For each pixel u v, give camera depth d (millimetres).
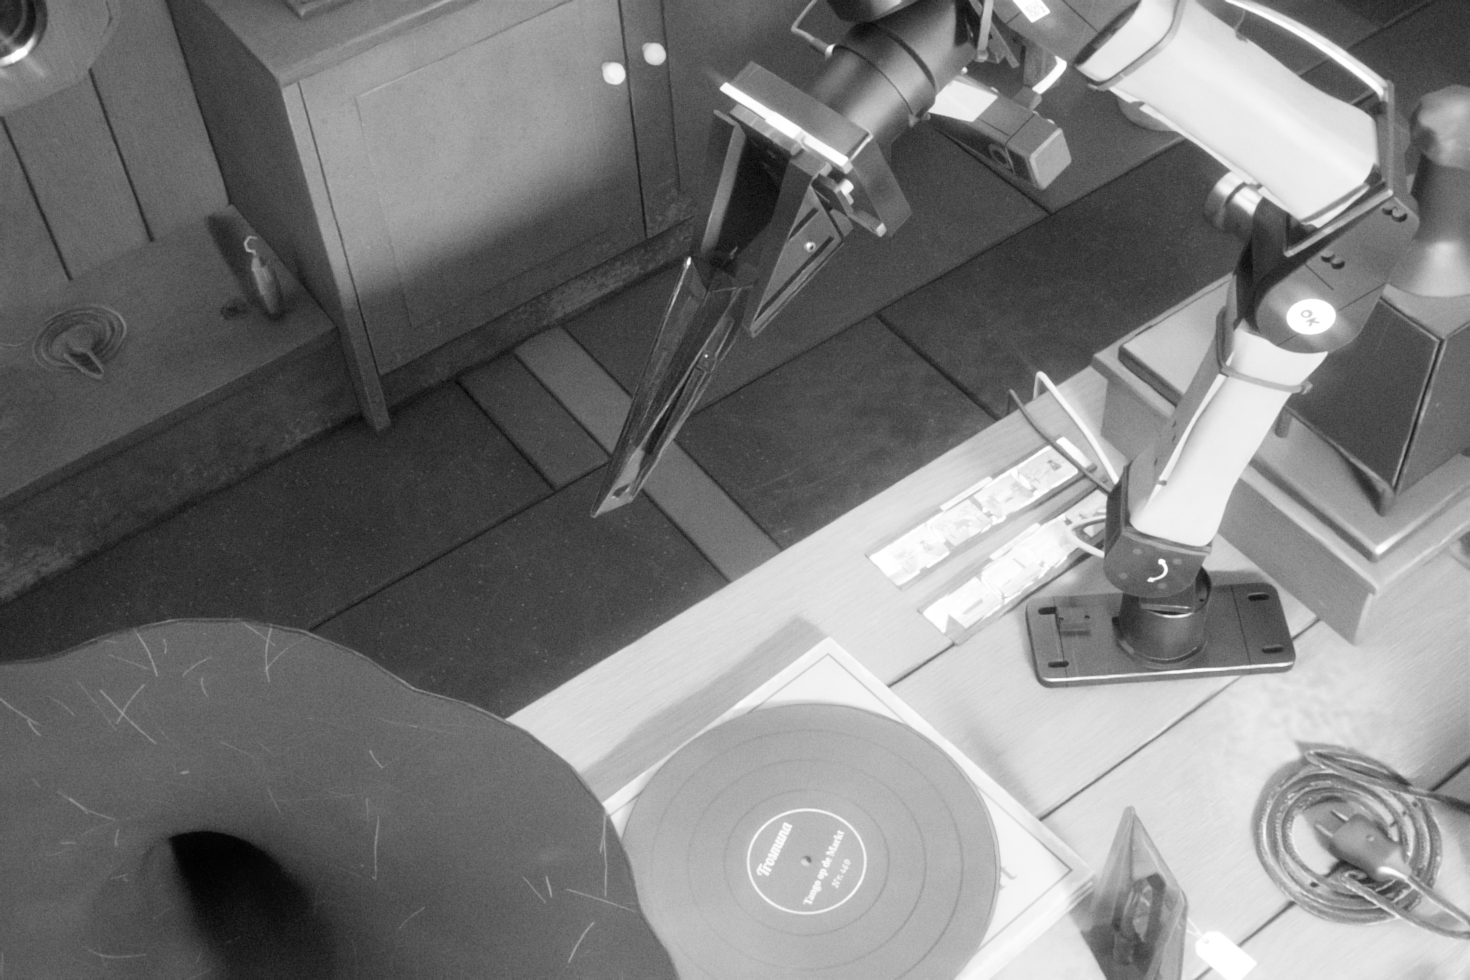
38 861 714
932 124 1103
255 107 2293
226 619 624
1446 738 1306
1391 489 1271
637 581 2410
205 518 2519
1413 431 1304
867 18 977
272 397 2501
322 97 2197
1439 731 1310
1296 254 1048
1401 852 1223
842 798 1270
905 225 2837
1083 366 2622
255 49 2156
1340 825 1265
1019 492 1471
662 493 2502
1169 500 1220
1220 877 1244
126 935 821
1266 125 991
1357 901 1220
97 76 2412
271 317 2485
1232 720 1325
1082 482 1479
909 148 2957
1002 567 1423
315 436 2593
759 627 1401
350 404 2597
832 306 2728
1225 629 1364
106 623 2408
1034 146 1034
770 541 2440
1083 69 982
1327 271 1037
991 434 1517
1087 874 1227
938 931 1201
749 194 1027
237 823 752
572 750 1337
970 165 2922
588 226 2591
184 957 840
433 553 2457
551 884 696
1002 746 1321
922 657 1375
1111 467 1480
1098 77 984
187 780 702
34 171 2439
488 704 2295
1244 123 992
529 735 659
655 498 2499
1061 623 1365
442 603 2402
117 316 2519
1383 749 1303
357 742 671
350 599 2414
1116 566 1278
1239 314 1101
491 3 2264
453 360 2639
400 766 680
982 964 1189
